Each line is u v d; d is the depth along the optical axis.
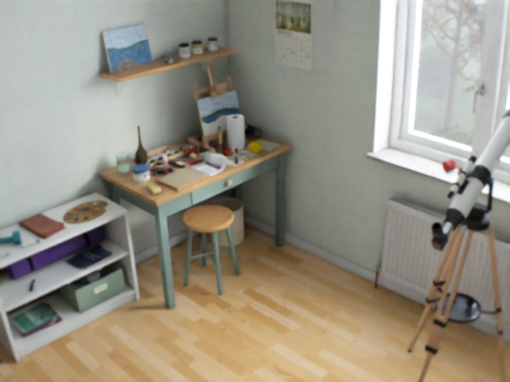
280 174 3.842
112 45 3.241
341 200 3.666
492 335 3.148
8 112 2.935
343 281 3.699
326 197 3.748
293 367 3.000
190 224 3.448
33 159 3.131
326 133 3.573
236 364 3.028
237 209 4.197
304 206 3.916
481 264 2.978
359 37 3.168
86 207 3.301
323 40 3.349
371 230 3.571
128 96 3.477
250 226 4.356
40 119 3.090
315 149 3.680
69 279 3.134
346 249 3.772
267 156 3.644
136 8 3.319
